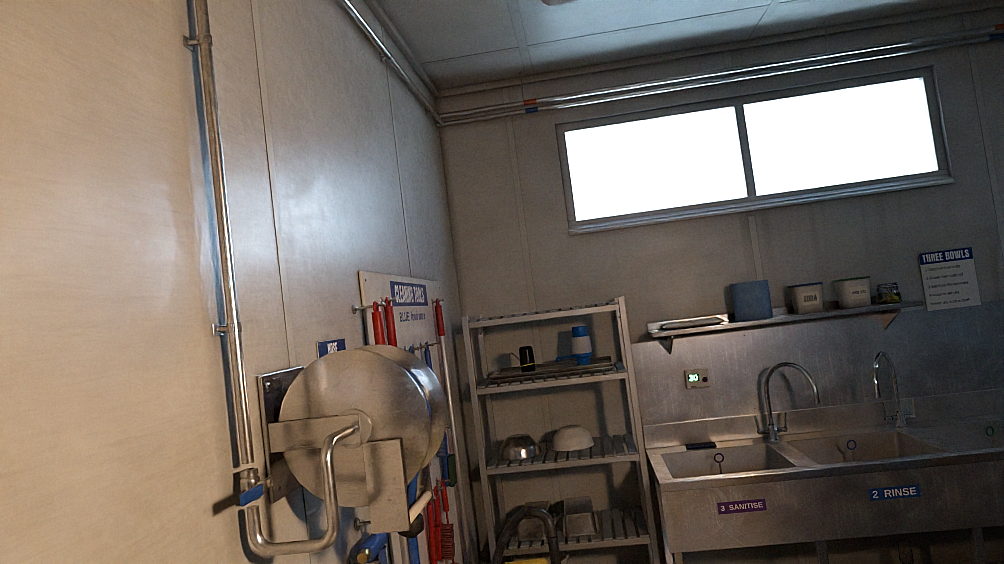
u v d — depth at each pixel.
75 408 0.907
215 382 1.250
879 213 3.581
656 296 3.696
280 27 1.773
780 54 3.676
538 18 3.065
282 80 1.741
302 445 1.387
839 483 2.874
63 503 0.866
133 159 1.098
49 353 0.875
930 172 3.589
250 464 1.335
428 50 3.270
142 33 1.167
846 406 3.537
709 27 3.426
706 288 3.667
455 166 3.857
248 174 1.487
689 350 3.660
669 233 3.703
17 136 0.870
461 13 2.917
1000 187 3.517
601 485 3.686
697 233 3.685
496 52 3.396
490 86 3.823
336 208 2.015
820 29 3.628
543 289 3.769
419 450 1.376
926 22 3.595
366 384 1.395
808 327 3.594
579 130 3.825
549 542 2.496
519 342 3.772
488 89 3.839
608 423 3.696
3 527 0.776
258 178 1.533
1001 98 3.536
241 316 1.376
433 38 3.138
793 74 3.663
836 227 3.603
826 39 3.547
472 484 3.488
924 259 3.539
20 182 0.865
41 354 0.863
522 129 3.822
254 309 1.434
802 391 3.584
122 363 1.009
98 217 0.999
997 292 3.497
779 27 3.547
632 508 3.662
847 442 3.262
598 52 3.578
